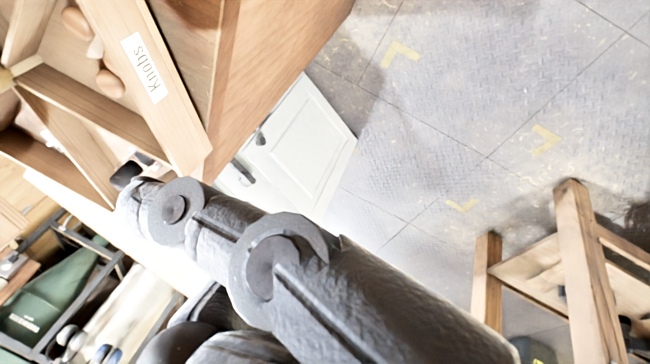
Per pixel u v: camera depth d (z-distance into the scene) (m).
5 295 1.664
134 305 1.912
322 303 0.055
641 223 1.337
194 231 0.076
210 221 0.076
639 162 1.169
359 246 0.068
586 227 1.131
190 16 0.308
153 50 0.301
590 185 1.300
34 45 0.349
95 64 0.351
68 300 1.902
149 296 1.980
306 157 1.261
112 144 0.453
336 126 1.452
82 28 0.284
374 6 1.117
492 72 1.135
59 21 0.324
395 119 1.400
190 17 0.308
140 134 0.370
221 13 0.296
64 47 0.349
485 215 1.600
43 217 1.990
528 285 1.406
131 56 0.281
